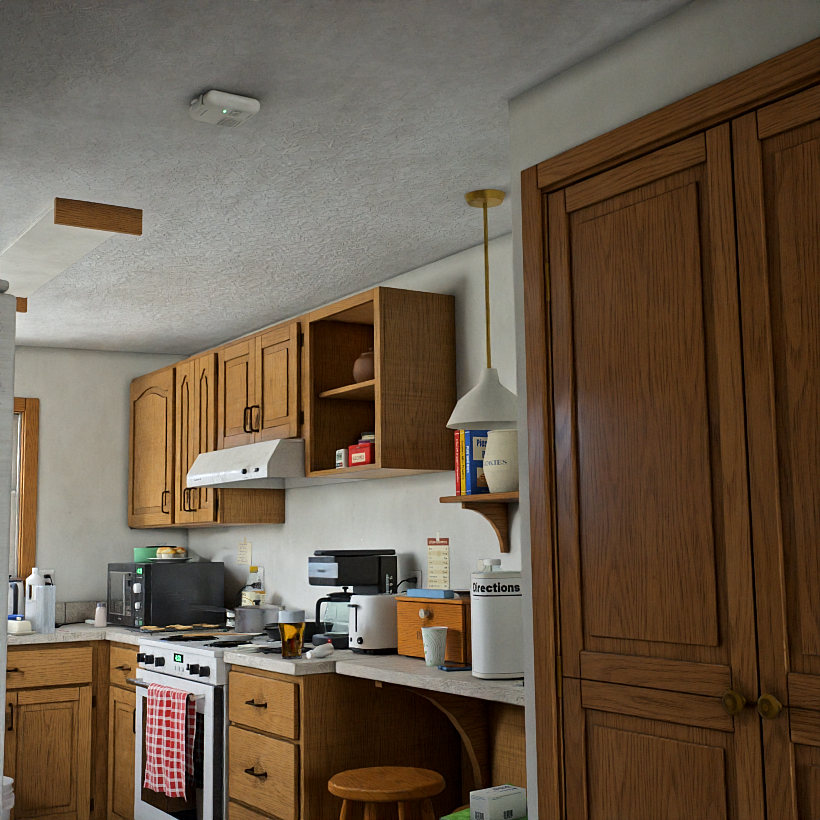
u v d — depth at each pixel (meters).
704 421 2.024
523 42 2.247
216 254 3.854
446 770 3.720
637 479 2.157
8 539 1.842
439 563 3.942
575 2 2.083
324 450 4.194
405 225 3.569
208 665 3.949
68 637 4.866
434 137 2.775
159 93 2.441
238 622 4.548
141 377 5.684
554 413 2.367
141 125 2.627
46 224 3.354
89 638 4.914
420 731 3.682
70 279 4.148
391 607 3.724
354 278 4.293
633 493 2.164
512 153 2.534
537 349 2.399
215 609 4.601
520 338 2.474
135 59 2.264
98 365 5.714
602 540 2.229
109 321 4.971
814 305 1.841
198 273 4.123
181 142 2.749
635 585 2.147
